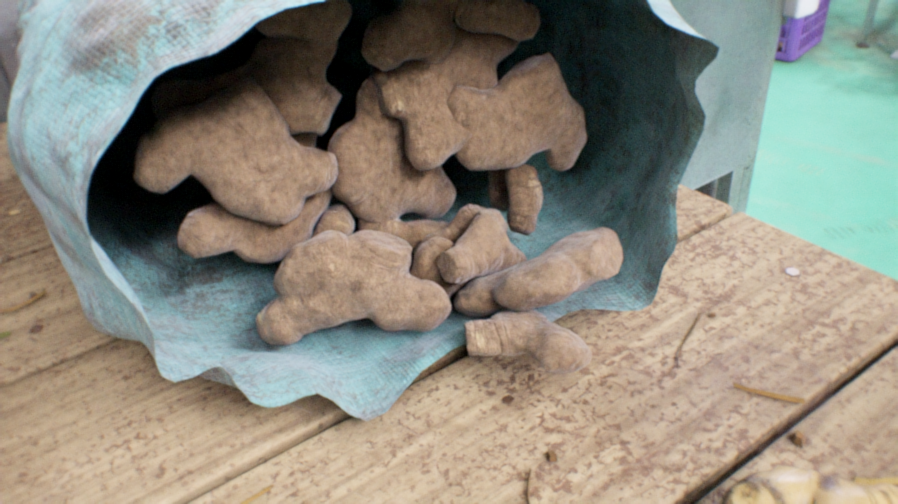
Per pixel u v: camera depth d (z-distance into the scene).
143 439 0.442
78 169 0.341
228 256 0.600
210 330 0.513
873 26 3.468
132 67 0.336
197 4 0.332
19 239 0.644
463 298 0.478
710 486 0.408
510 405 0.449
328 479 0.410
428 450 0.423
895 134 2.531
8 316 0.552
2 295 0.575
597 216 0.588
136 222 0.623
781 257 0.563
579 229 0.591
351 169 0.469
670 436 0.423
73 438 0.445
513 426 0.435
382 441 0.431
